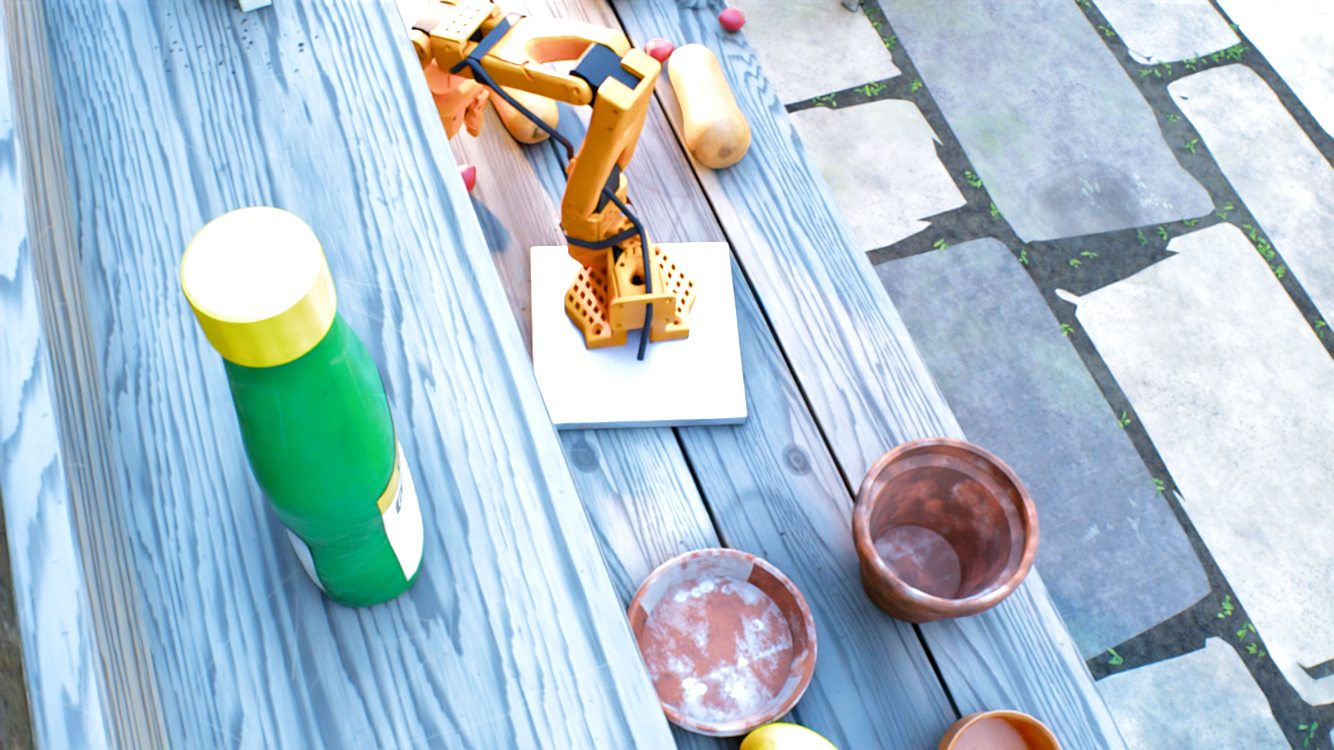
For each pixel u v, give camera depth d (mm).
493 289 559
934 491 912
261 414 367
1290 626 1809
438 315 551
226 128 599
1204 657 1782
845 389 1012
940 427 998
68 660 322
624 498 957
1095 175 2220
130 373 531
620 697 471
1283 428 1976
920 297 2074
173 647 473
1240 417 1984
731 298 1031
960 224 2153
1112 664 1774
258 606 483
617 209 967
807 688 889
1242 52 2394
